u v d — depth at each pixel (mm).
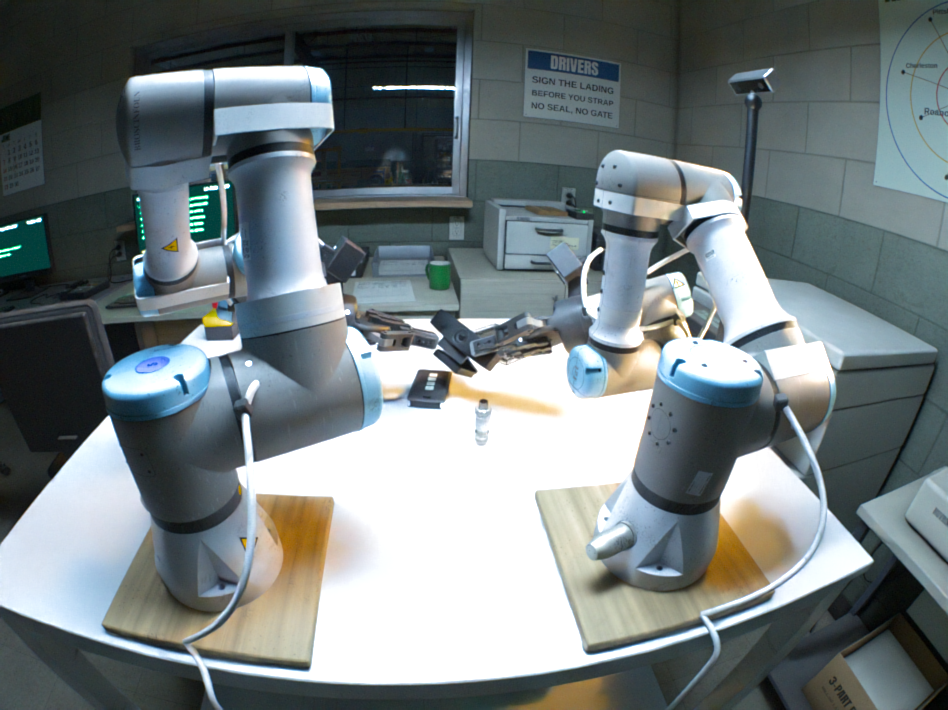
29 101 1421
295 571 360
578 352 505
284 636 294
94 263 1916
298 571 360
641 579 351
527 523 455
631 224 425
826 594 363
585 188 2138
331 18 1684
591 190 2145
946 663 531
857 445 796
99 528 366
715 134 1719
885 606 819
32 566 288
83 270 1916
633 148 2070
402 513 462
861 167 964
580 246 1760
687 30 1727
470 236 2179
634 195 401
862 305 1045
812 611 380
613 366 491
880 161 879
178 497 272
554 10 1731
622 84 1920
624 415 658
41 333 730
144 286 384
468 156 2050
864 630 828
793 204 1315
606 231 448
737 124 1550
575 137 2023
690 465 315
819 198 1179
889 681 566
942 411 740
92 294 1608
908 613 662
